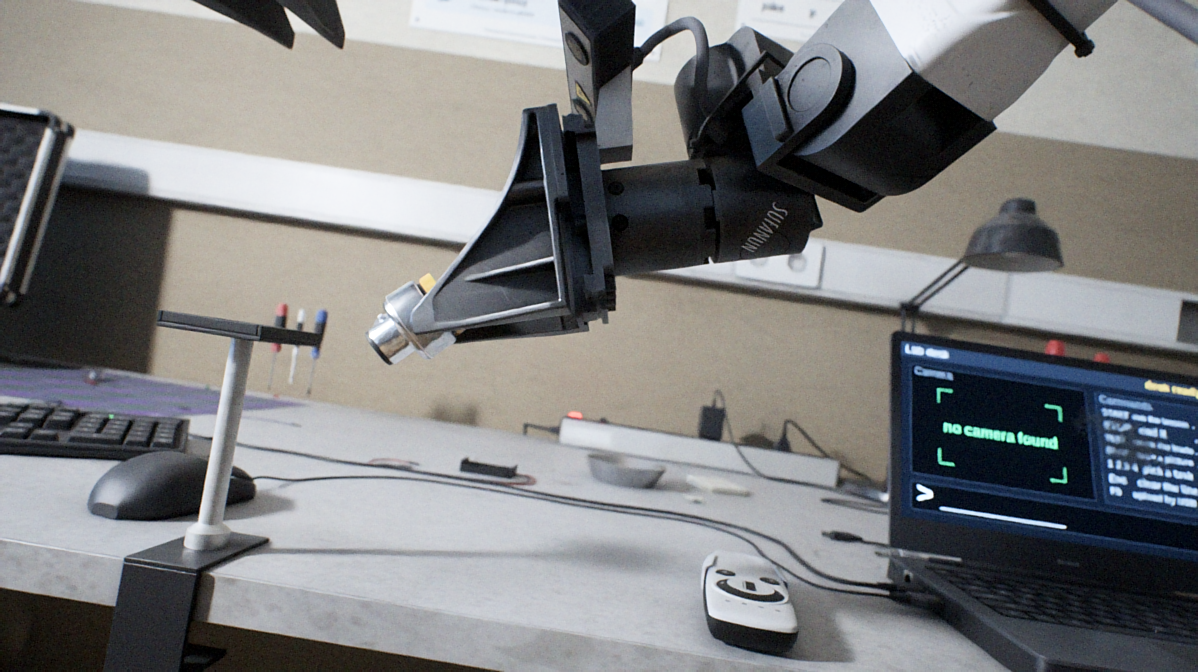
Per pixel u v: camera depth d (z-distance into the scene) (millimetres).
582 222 337
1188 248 1307
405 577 400
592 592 425
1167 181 1314
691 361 1318
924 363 642
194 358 1339
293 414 1042
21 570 363
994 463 613
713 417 1194
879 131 286
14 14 1377
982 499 601
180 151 1301
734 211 341
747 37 367
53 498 446
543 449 1086
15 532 375
